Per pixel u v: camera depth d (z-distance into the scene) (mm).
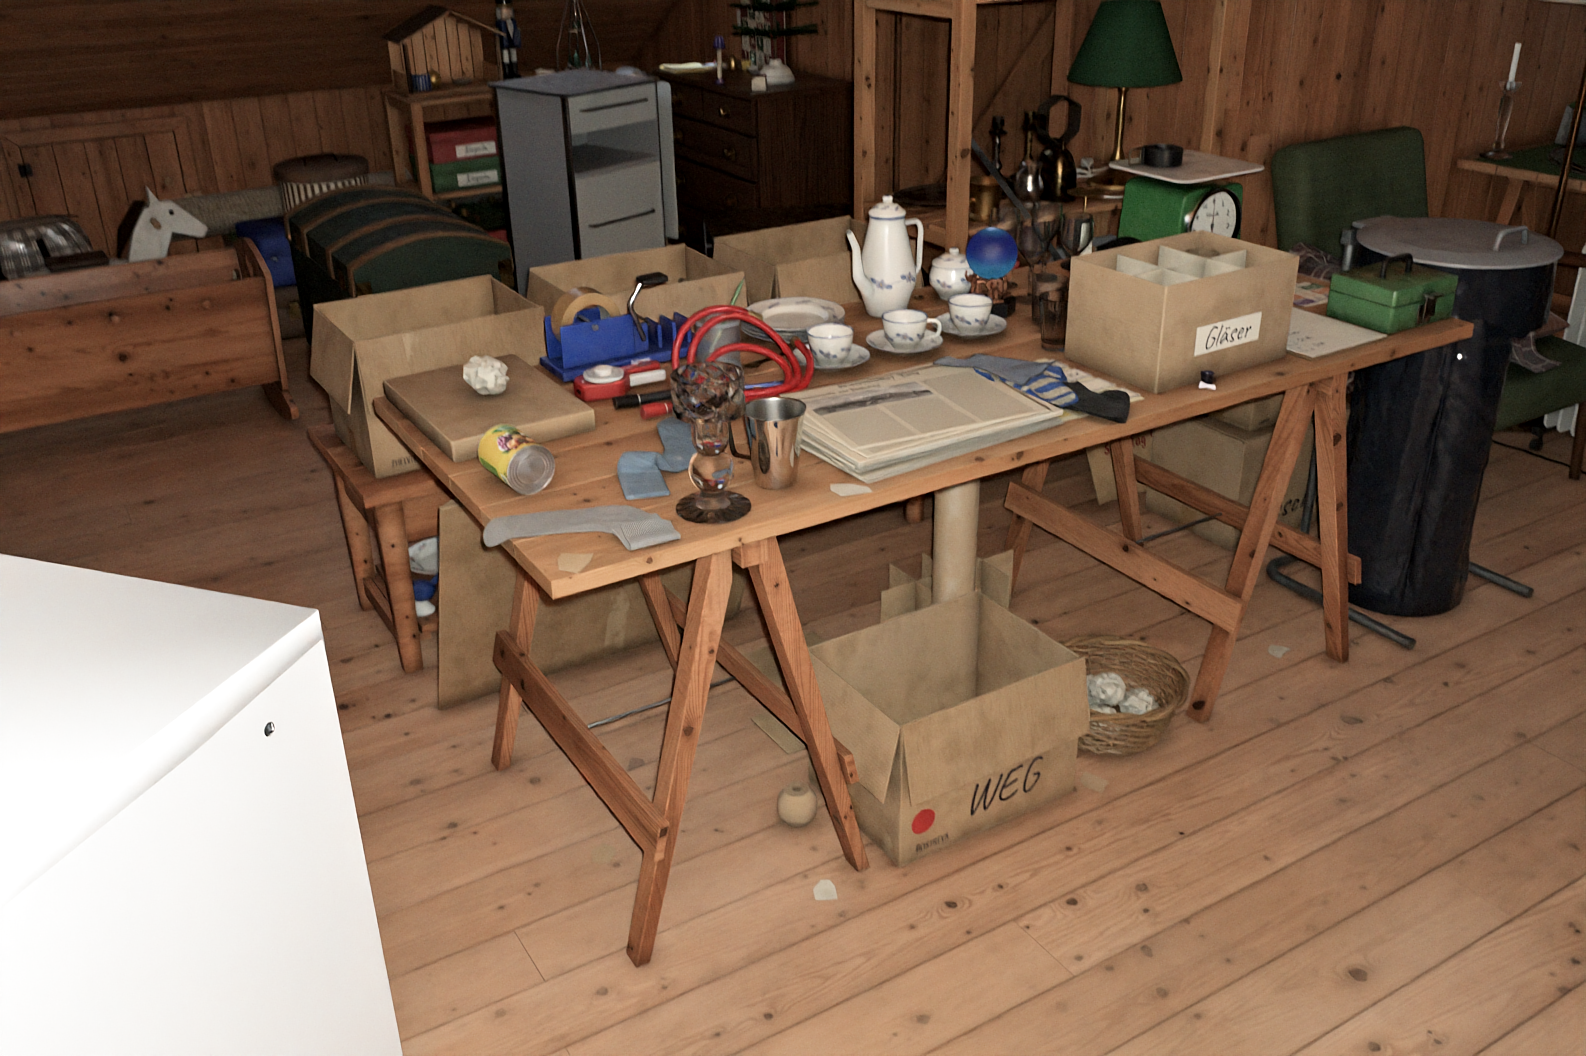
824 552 3498
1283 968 2181
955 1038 2066
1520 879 2359
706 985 2169
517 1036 2081
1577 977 2154
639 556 1837
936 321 2545
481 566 2627
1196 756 2691
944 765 2345
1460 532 3084
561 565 1815
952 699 2769
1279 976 2166
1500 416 3421
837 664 2566
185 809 1097
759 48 5492
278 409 4405
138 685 1118
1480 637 3074
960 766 2364
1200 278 2473
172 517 3747
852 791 2495
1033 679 2414
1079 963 2198
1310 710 2827
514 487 2001
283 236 5014
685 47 6197
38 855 962
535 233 5016
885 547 3518
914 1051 2043
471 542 2565
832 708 2452
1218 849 2442
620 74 5045
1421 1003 2111
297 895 1250
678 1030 2087
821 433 2141
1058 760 2538
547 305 3094
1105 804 2563
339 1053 1345
